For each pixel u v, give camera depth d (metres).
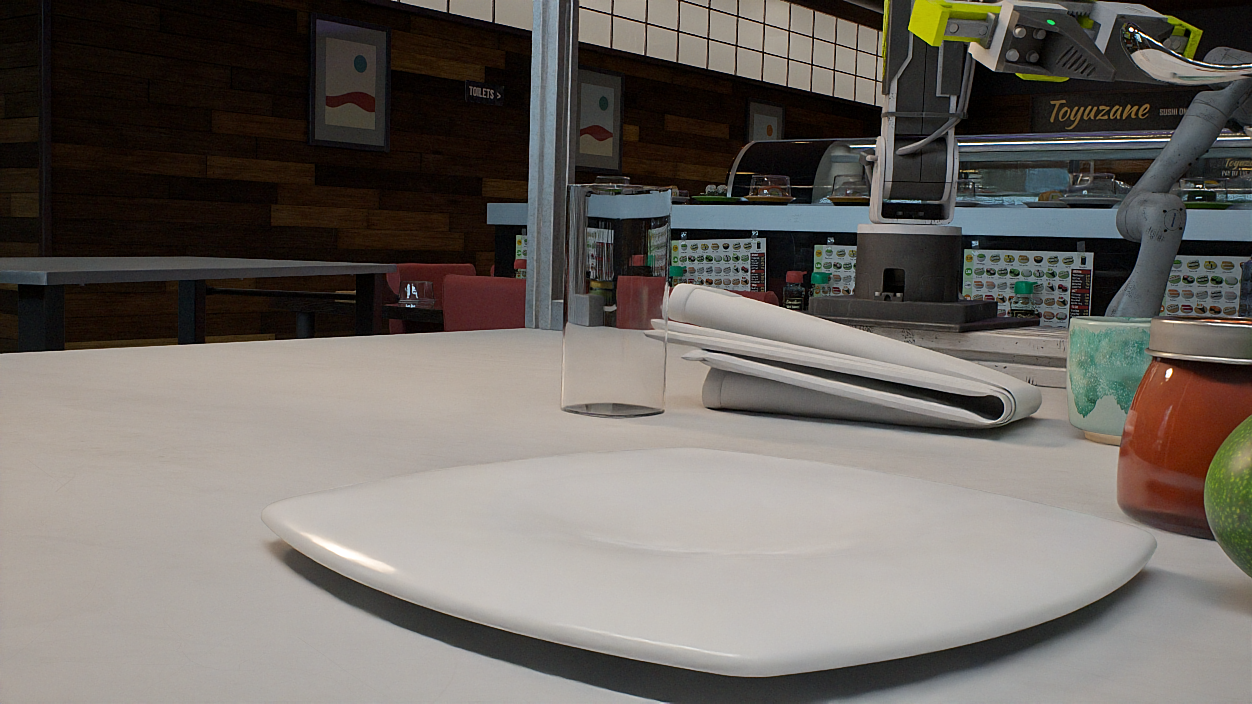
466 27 7.060
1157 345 0.529
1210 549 0.489
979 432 0.787
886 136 1.175
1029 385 0.850
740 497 0.492
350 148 6.458
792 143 4.302
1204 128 2.375
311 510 0.428
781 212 3.723
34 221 5.334
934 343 1.125
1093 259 3.217
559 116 1.544
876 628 0.321
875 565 0.370
